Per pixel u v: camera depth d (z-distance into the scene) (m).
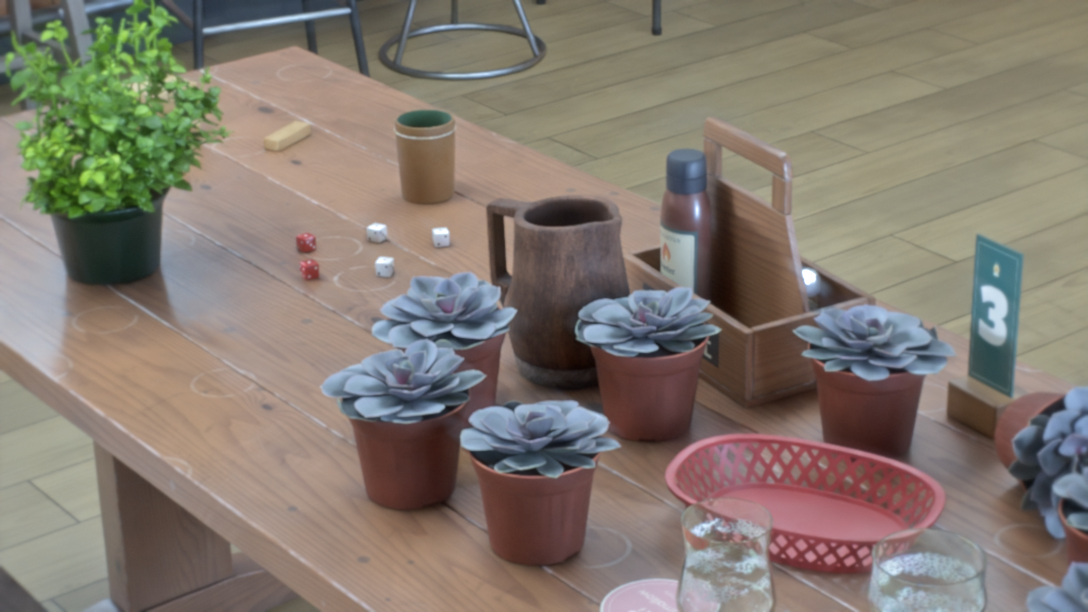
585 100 5.450
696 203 2.400
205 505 2.213
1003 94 5.426
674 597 2.005
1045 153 5.070
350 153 3.023
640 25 5.969
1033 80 5.512
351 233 2.775
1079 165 4.999
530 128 5.284
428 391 2.145
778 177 2.323
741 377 2.325
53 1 5.658
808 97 5.437
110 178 2.504
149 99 2.568
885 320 2.242
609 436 2.285
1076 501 1.908
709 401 2.351
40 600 3.461
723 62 5.684
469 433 2.062
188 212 2.847
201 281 2.654
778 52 5.745
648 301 2.281
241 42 5.907
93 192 2.518
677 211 2.405
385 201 2.867
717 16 6.025
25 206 2.876
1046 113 5.302
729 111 5.360
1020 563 2.050
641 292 2.306
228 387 2.402
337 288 2.627
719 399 2.354
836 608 1.988
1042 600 1.770
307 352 2.475
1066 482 1.957
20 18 5.181
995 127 5.225
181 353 2.480
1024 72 5.566
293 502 2.177
